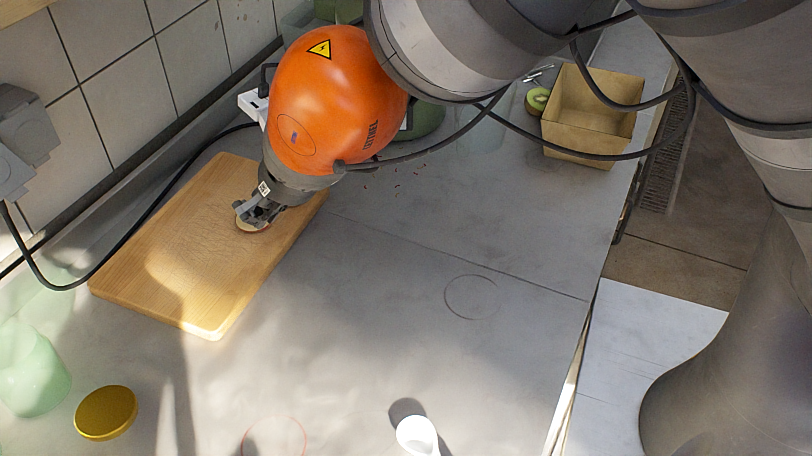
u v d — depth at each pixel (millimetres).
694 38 328
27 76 807
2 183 712
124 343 831
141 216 985
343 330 850
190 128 1071
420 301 886
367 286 903
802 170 431
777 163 440
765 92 368
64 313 863
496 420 762
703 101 2795
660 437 783
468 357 823
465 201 1029
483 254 949
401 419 761
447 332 850
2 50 768
